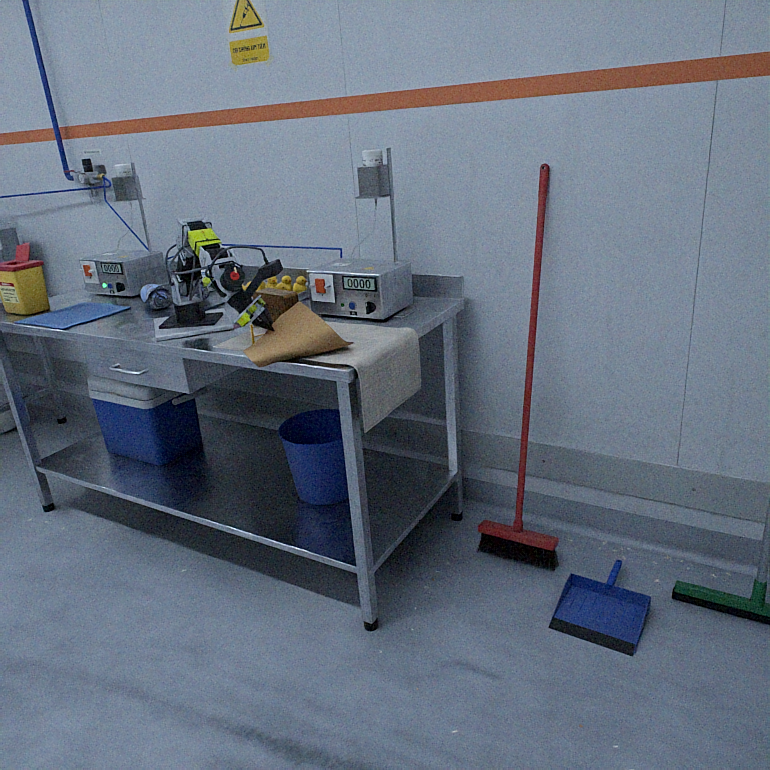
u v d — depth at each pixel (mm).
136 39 2598
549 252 2068
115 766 1610
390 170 1997
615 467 2208
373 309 2002
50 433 3534
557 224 2024
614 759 1530
